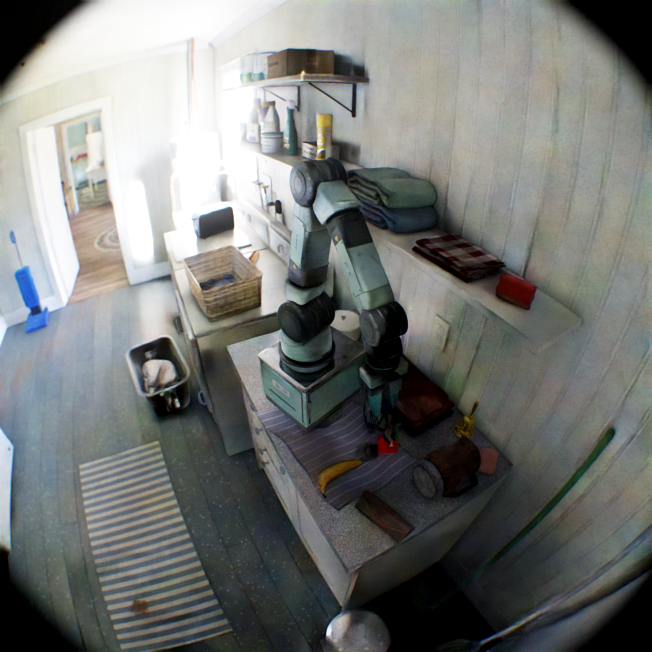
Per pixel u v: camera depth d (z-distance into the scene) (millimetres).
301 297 906
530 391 916
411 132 1053
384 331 671
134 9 1170
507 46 612
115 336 2991
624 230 549
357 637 973
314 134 1609
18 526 1384
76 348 2828
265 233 2251
